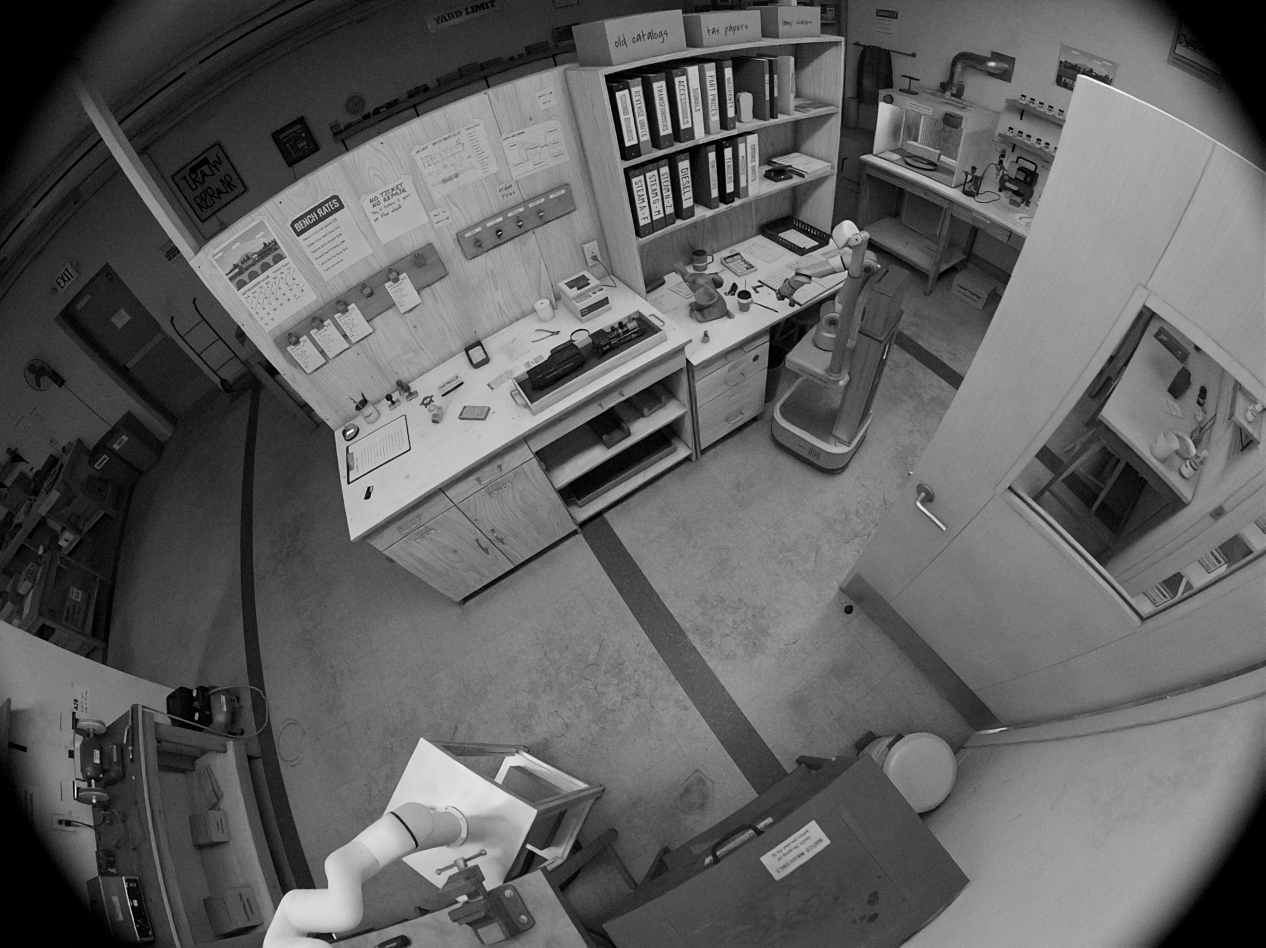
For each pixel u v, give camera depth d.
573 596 2.195
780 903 0.713
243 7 0.934
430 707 1.957
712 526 2.290
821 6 2.424
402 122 3.527
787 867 0.759
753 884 0.750
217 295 1.159
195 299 3.263
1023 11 1.394
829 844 0.771
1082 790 0.639
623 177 1.492
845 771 0.860
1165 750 0.479
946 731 1.533
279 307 1.342
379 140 1.172
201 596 2.537
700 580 2.142
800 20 1.305
